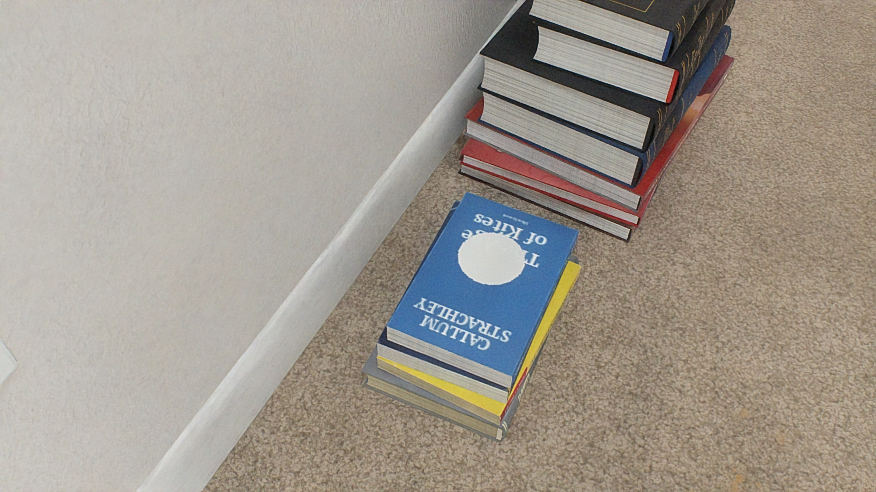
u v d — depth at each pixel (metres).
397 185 0.967
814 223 1.022
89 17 0.461
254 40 0.614
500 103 0.974
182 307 0.662
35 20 0.429
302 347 0.889
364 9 0.754
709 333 0.917
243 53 0.608
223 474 0.804
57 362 0.547
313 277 0.858
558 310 0.877
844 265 0.981
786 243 1.001
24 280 0.491
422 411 0.851
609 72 0.884
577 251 0.988
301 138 0.737
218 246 0.677
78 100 0.477
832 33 1.268
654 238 1.003
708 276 0.967
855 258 0.988
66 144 0.481
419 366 0.814
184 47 0.545
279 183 0.731
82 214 0.515
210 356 0.734
